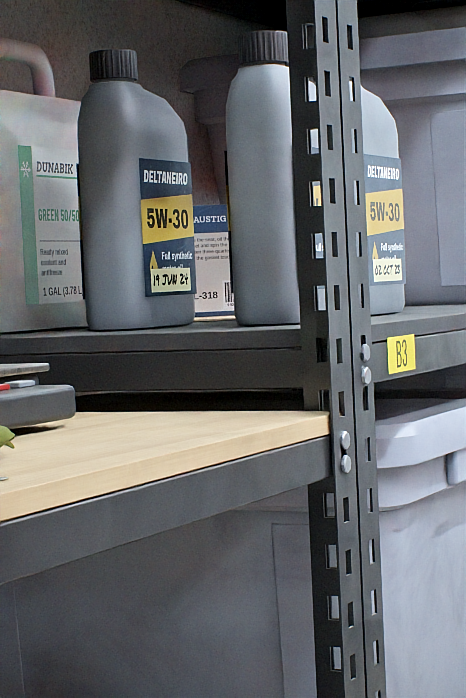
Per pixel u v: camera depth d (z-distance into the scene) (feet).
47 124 4.847
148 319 4.476
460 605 5.130
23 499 2.663
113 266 4.451
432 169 5.903
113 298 4.457
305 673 4.672
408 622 4.698
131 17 7.004
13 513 2.636
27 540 2.670
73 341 4.266
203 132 7.582
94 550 2.856
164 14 7.269
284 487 3.571
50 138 4.860
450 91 5.797
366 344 3.961
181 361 4.127
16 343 4.345
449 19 7.125
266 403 5.648
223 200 6.325
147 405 5.812
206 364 4.096
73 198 4.966
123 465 2.953
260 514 4.670
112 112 4.432
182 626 4.835
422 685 4.842
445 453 4.682
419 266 5.979
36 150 4.789
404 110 5.919
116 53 4.462
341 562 3.814
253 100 4.239
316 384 3.930
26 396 3.596
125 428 3.677
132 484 2.980
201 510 3.220
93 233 4.473
